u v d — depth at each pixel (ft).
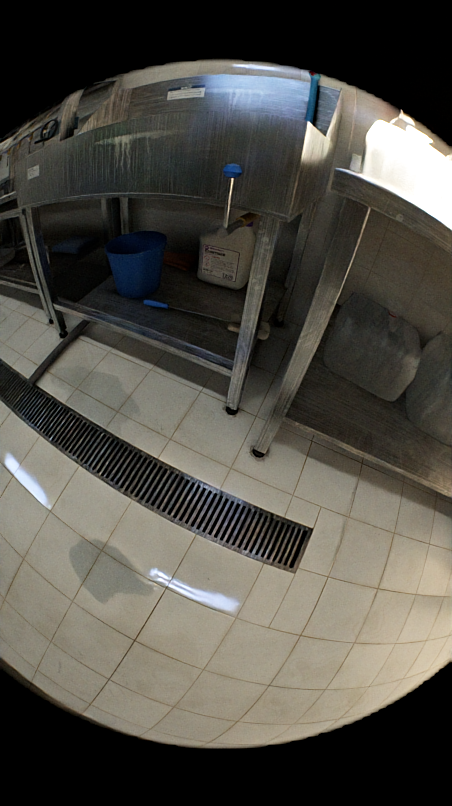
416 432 2.356
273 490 2.697
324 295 1.314
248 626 1.897
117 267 2.694
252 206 1.310
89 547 2.172
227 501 2.826
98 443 2.813
